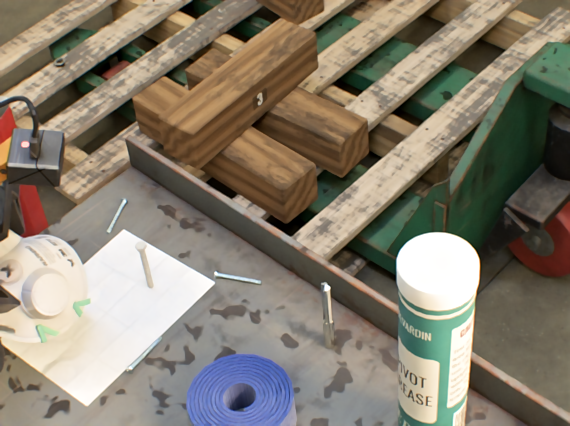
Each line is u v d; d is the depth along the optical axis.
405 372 0.782
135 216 1.109
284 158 1.943
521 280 1.979
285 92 2.058
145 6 2.489
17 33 2.692
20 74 2.565
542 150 1.974
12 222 0.949
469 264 0.714
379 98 2.179
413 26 2.564
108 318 1.015
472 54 2.469
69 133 2.185
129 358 0.979
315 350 0.969
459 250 0.724
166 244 1.077
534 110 1.860
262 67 1.992
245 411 0.886
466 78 2.285
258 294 1.021
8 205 0.905
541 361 1.845
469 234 1.878
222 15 2.434
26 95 2.290
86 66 2.350
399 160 2.044
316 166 2.052
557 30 2.297
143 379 0.961
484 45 2.490
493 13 2.358
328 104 2.039
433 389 0.777
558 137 1.791
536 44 2.267
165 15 2.472
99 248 1.081
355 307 0.988
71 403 0.948
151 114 2.086
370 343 0.969
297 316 0.998
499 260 2.018
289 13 2.364
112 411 0.939
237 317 1.003
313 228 1.938
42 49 2.435
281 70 2.015
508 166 1.879
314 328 0.986
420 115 2.262
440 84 2.277
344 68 2.263
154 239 1.084
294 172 1.915
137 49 2.458
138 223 1.102
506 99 1.754
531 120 1.869
